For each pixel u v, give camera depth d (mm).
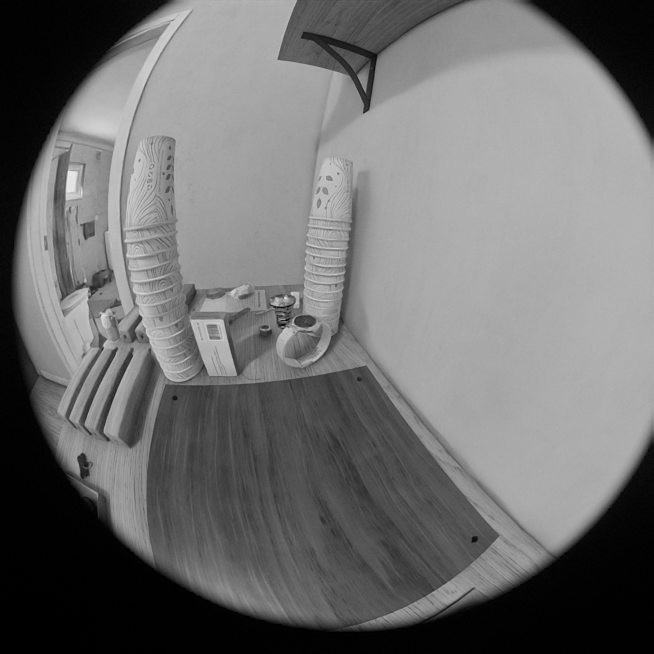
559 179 73
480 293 162
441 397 202
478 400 155
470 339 172
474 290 168
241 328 365
